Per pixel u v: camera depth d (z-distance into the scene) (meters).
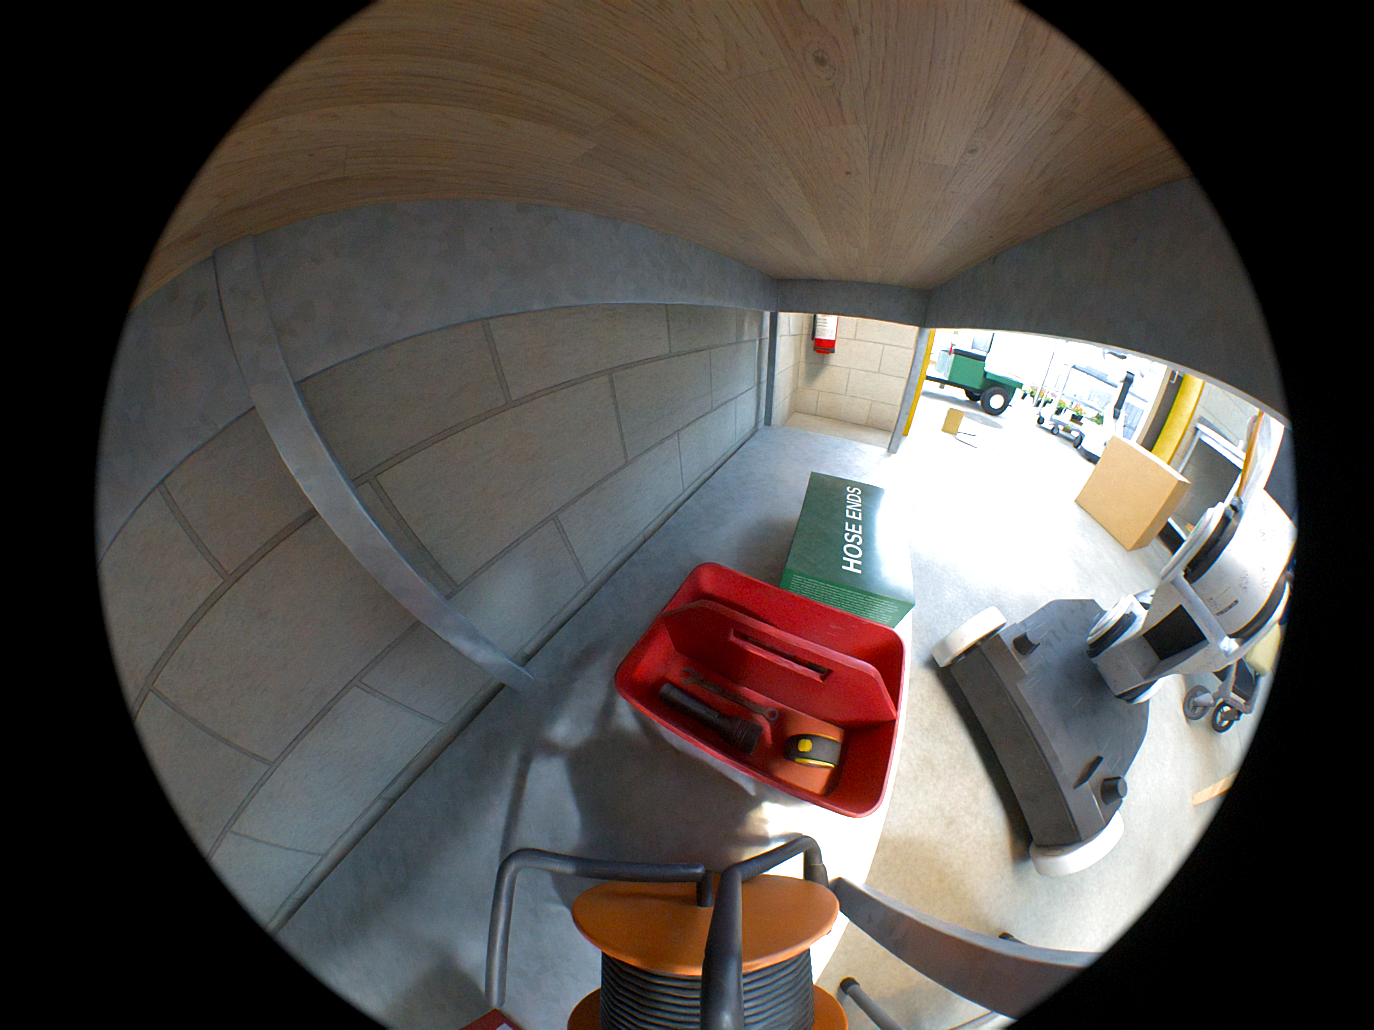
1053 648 0.328
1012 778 0.228
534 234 0.216
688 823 0.244
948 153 0.080
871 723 0.271
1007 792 0.239
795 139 0.122
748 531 0.697
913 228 0.245
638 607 0.533
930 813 0.277
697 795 0.274
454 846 0.169
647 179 0.194
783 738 0.325
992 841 0.178
